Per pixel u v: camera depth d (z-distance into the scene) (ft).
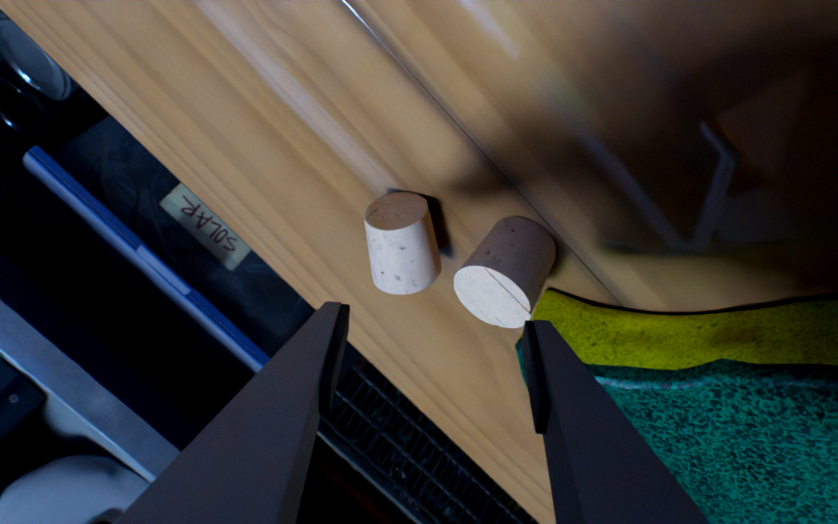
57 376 2.284
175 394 3.402
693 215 0.573
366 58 0.625
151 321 2.956
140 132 0.868
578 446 0.414
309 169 0.763
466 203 0.685
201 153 0.837
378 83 0.638
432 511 2.974
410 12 0.573
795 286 0.572
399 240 0.675
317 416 0.468
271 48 0.672
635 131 0.548
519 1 0.522
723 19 0.463
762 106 0.489
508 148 0.617
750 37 0.463
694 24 0.474
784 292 0.580
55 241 2.879
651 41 0.495
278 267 0.924
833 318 0.543
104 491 2.337
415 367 0.927
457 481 3.082
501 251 0.629
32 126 3.078
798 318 0.559
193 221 2.837
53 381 2.274
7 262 3.517
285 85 0.696
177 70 0.758
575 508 0.379
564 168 0.603
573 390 0.468
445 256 0.752
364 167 0.720
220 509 0.346
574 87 0.547
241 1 0.650
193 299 2.708
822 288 0.561
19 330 2.263
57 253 2.951
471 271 0.629
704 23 0.471
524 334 0.554
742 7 0.453
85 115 3.475
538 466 0.945
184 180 0.893
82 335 3.609
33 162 2.541
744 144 0.513
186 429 3.754
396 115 0.653
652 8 0.480
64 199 2.619
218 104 0.763
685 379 0.583
